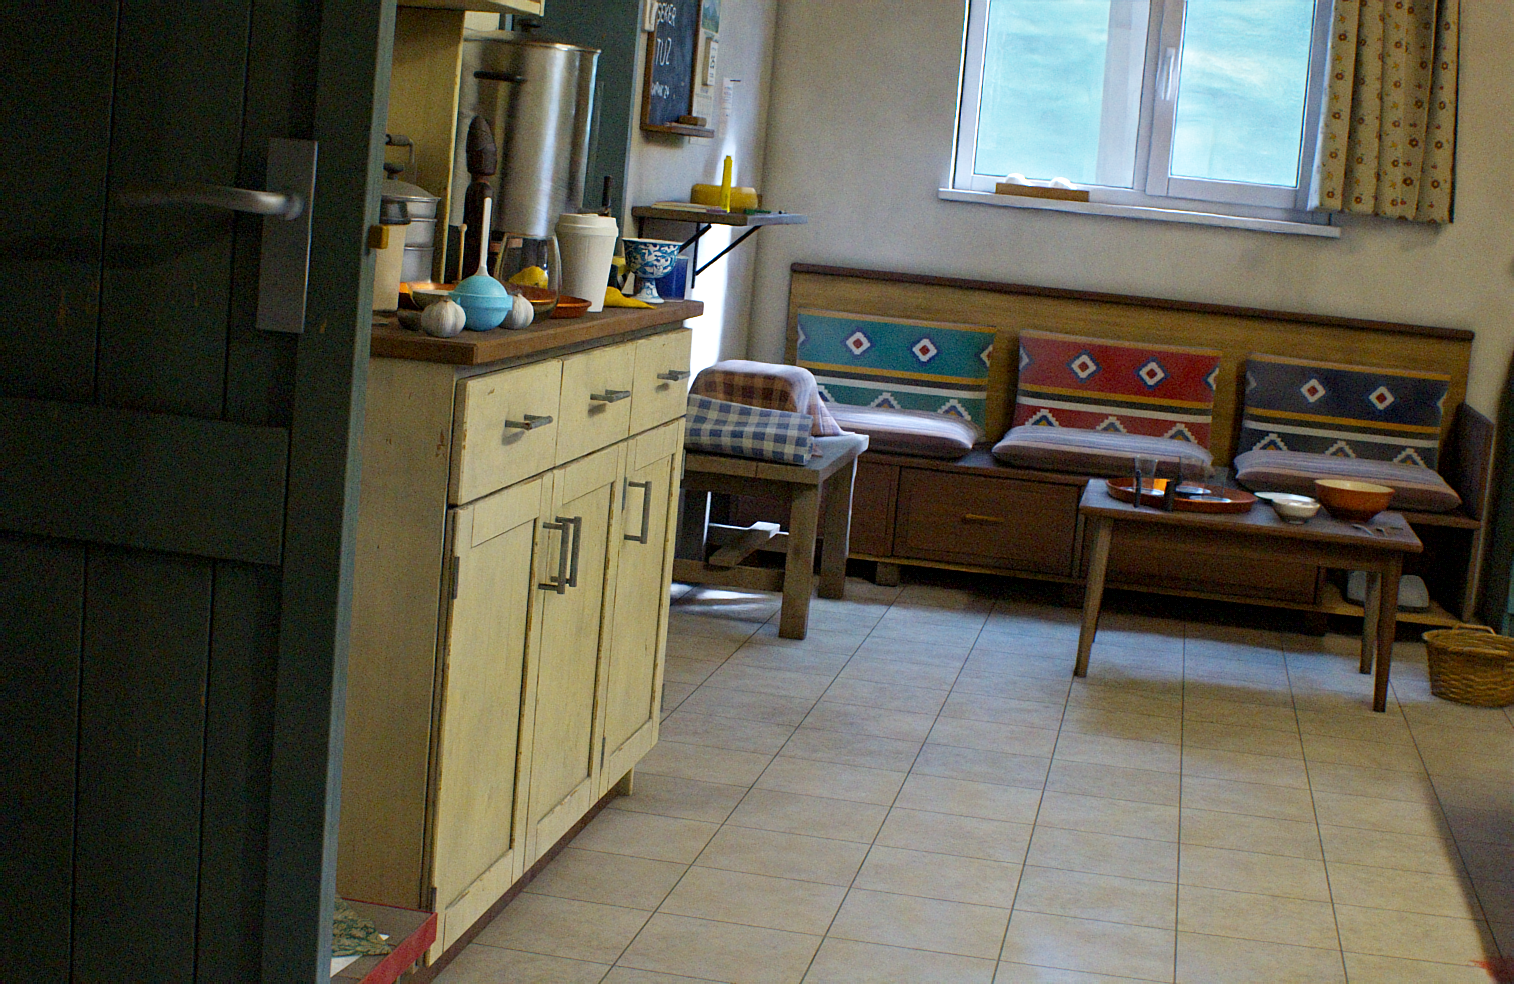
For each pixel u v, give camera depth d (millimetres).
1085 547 6100
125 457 1827
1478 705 5300
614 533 3470
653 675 3889
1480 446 5943
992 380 6760
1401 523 5376
